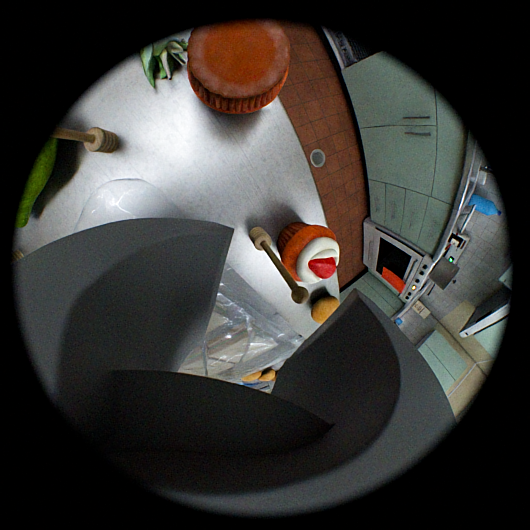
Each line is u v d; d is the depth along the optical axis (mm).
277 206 160
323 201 1150
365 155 850
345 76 419
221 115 87
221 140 102
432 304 1332
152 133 77
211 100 58
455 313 933
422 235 775
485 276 480
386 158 699
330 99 609
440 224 574
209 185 125
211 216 144
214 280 60
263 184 140
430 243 727
